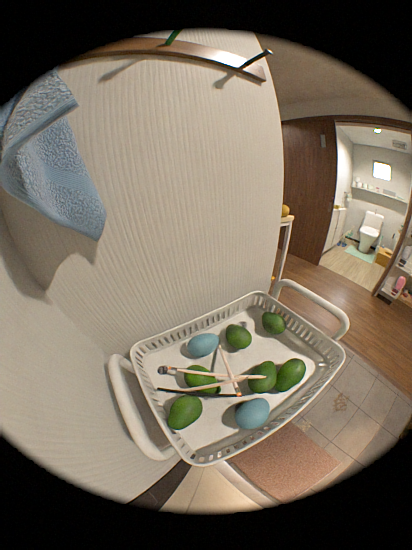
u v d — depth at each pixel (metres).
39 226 0.138
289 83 0.423
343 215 1.803
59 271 0.184
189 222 0.262
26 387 0.054
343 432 0.255
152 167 0.182
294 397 0.210
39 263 0.159
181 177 0.211
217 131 0.185
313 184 1.312
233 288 0.424
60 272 0.186
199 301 0.382
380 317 0.873
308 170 1.262
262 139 0.226
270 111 0.185
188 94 0.120
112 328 0.291
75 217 0.147
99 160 0.140
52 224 0.149
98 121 0.101
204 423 0.189
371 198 1.696
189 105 0.137
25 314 0.114
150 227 0.233
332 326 0.970
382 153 0.954
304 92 0.497
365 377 0.511
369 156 1.233
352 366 0.628
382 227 1.731
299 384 0.234
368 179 1.546
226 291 0.415
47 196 0.101
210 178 0.234
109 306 0.263
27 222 0.123
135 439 0.087
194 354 0.309
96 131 0.110
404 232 0.635
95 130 0.109
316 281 1.490
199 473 0.163
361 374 0.545
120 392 0.146
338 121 0.597
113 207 0.188
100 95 0.070
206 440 0.154
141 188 0.193
